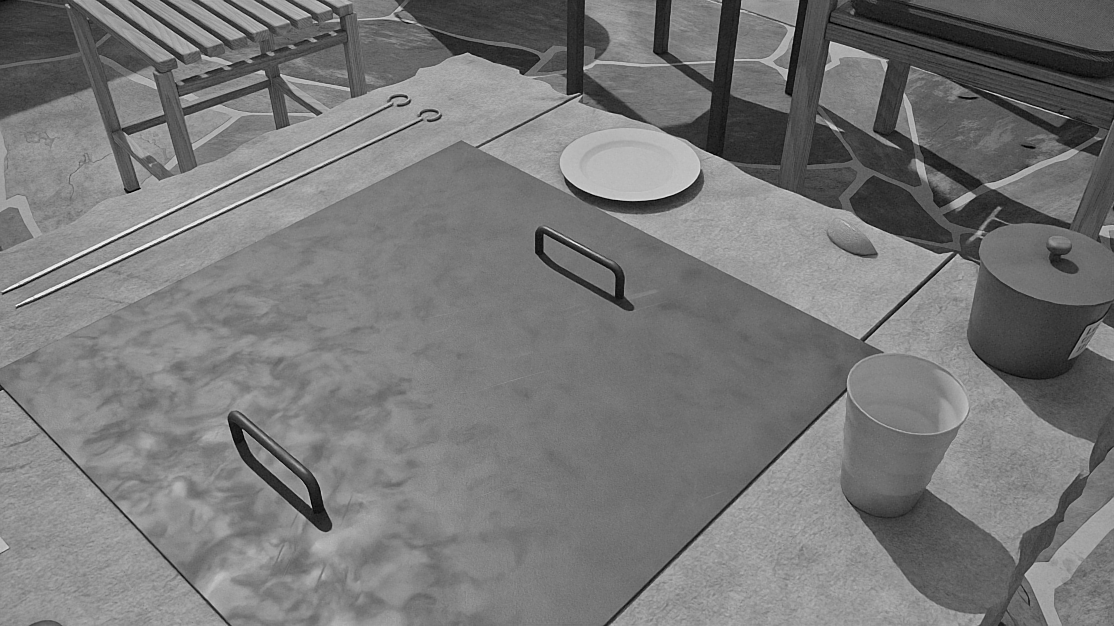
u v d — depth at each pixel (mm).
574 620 780
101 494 880
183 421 945
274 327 1050
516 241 1171
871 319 1067
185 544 835
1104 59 1515
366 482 887
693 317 1064
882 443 797
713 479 891
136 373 995
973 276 1126
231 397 969
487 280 1113
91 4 1801
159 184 1269
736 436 931
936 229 2005
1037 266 956
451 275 1120
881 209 2060
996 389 985
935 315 1073
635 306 1078
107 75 2515
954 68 1648
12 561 826
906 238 1986
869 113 2375
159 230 1191
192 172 1291
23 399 967
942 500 877
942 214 2052
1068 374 1002
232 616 782
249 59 1749
